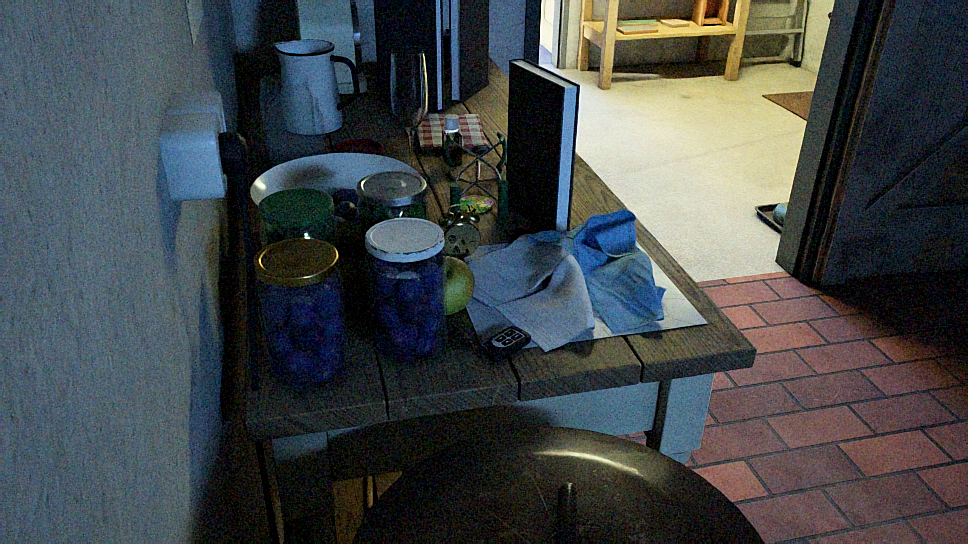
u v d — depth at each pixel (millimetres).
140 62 637
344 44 1652
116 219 494
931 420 2136
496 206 1248
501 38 2093
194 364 733
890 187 2573
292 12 1937
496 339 912
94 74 481
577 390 893
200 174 703
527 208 1201
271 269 789
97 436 401
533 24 2085
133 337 503
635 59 5048
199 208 894
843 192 2548
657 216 3181
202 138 690
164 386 584
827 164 2553
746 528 709
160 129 693
